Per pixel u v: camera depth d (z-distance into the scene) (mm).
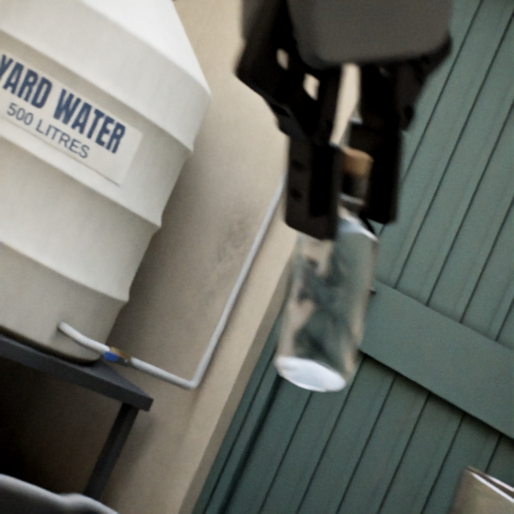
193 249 3627
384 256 3306
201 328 3515
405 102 532
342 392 3254
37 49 2978
